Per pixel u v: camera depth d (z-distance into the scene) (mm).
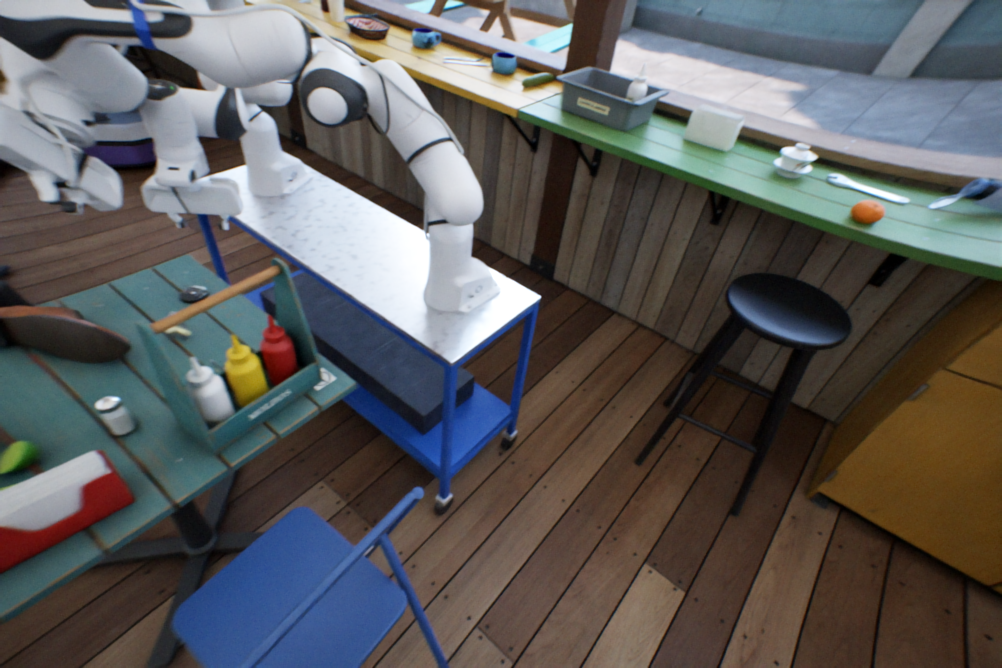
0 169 3048
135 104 1034
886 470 1688
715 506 1877
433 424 1738
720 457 2035
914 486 1664
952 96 5369
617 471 1947
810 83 5736
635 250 2392
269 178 1746
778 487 1959
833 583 1721
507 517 1776
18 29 900
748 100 5247
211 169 3368
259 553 1168
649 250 2345
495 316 1417
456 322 1386
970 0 5450
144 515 932
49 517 869
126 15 911
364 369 1785
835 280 1932
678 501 1878
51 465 994
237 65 963
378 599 1116
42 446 1021
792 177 1677
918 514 1704
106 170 1052
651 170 2165
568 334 2488
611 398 2215
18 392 1107
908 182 1687
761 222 1992
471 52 2447
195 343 1238
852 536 1846
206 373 982
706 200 2083
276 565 1151
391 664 1443
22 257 2572
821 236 1902
